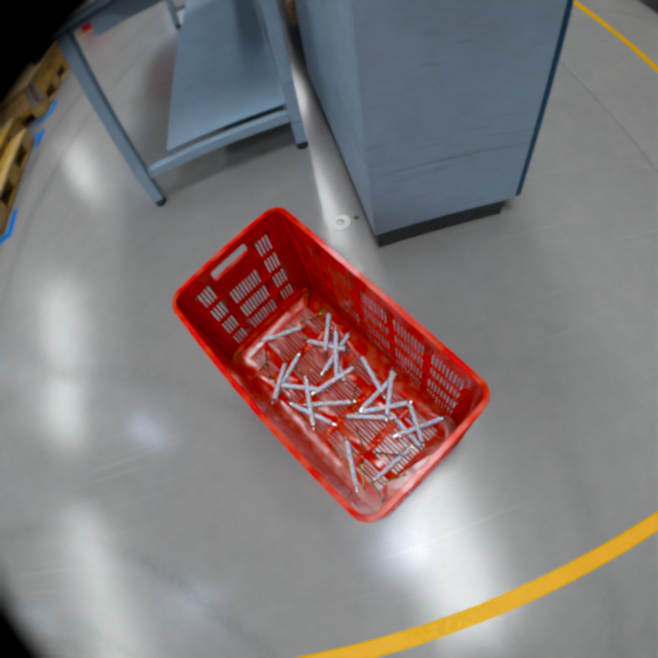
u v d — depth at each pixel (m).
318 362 1.141
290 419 1.082
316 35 0.942
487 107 0.851
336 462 1.057
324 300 1.179
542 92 0.840
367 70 0.671
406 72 0.702
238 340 1.120
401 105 0.781
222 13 1.573
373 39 0.607
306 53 1.293
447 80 0.749
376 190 1.009
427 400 1.097
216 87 1.295
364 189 1.081
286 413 1.097
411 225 1.214
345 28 0.619
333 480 0.816
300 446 0.831
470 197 1.162
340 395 1.113
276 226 0.927
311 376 1.129
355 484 1.021
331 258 0.856
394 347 0.993
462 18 0.605
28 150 1.574
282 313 1.188
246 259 0.926
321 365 1.139
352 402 1.095
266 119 1.232
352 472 1.033
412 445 1.063
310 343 1.159
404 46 0.641
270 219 0.896
